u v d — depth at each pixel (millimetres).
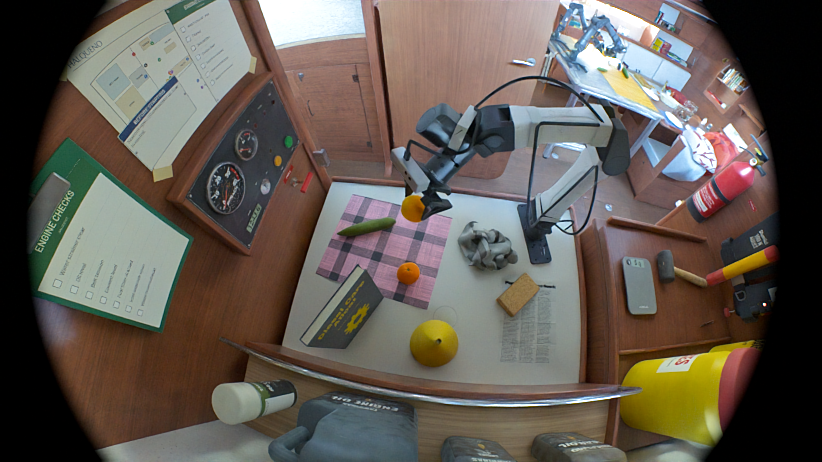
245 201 419
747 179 331
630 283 504
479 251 640
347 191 812
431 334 530
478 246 660
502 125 363
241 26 311
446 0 792
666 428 229
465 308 623
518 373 534
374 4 922
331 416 247
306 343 380
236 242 404
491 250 656
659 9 1357
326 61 1221
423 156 1765
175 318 292
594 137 326
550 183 1834
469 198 775
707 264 500
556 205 528
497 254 643
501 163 1674
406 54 1084
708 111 1568
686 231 671
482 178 1860
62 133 99
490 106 393
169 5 162
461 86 1205
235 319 452
